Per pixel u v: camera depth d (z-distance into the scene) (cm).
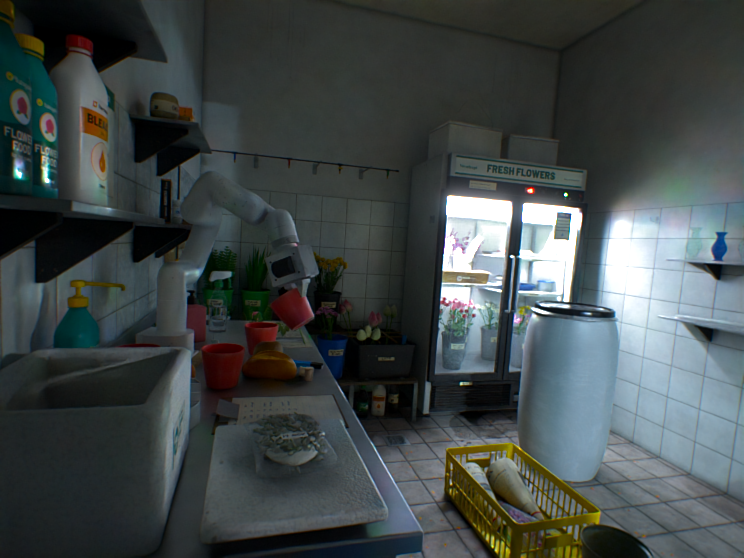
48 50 74.5
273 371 114.3
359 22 325.3
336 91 326.1
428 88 345.0
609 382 228.6
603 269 319.2
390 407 314.2
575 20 323.5
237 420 87.1
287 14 311.2
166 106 134.7
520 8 312.2
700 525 202.5
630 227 297.7
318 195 330.6
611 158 316.1
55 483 46.1
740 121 232.7
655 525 200.4
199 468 69.2
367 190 340.4
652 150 283.7
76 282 77.8
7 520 45.2
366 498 58.7
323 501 57.4
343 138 331.2
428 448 263.2
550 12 314.9
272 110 315.3
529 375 244.1
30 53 52.8
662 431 269.4
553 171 308.4
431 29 340.6
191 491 62.9
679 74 267.4
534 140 322.0
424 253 314.1
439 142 314.0
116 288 124.9
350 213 338.4
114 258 122.0
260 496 57.6
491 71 357.9
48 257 77.7
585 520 167.6
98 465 47.1
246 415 89.8
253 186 317.3
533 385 240.7
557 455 232.2
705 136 250.5
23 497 45.4
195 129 140.5
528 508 194.1
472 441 276.7
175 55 201.0
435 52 343.4
